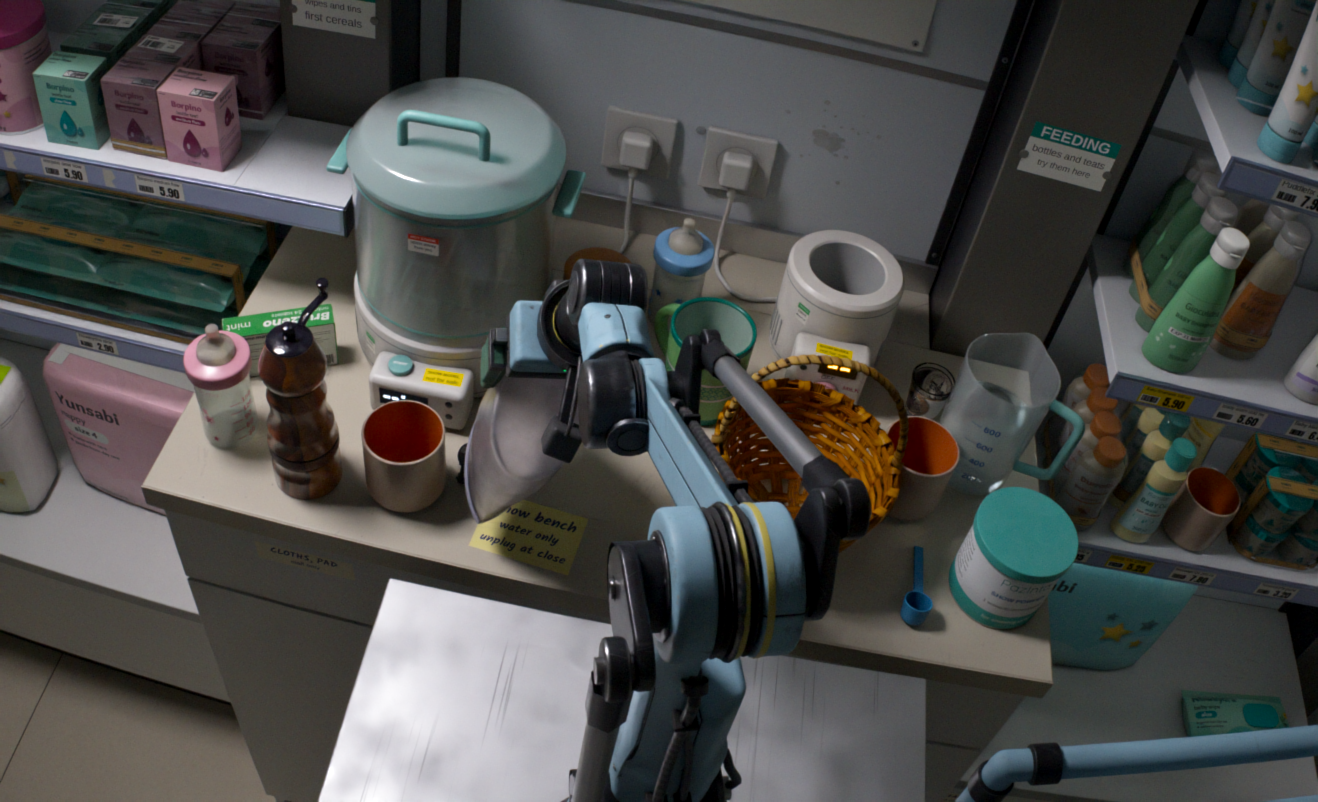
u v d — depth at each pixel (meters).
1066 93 1.095
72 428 1.517
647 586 0.467
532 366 0.872
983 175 1.255
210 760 1.759
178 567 1.560
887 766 0.934
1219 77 1.061
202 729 1.795
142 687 1.826
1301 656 1.697
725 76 1.266
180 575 1.552
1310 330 1.256
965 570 1.077
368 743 0.884
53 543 1.548
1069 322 1.430
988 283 1.279
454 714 0.915
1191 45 1.102
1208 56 1.091
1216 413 1.155
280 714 1.418
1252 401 1.150
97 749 1.730
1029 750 0.580
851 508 0.466
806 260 1.234
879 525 1.159
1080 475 1.294
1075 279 1.374
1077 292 1.395
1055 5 1.059
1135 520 1.327
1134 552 1.346
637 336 0.741
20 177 1.450
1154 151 1.235
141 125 1.147
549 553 1.081
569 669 0.961
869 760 0.936
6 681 1.778
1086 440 1.310
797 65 1.242
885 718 0.966
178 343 1.367
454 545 1.072
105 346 1.366
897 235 1.381
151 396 1.441
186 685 1.742
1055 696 1.615
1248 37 1.020
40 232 1.332
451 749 0.893
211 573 1.192
